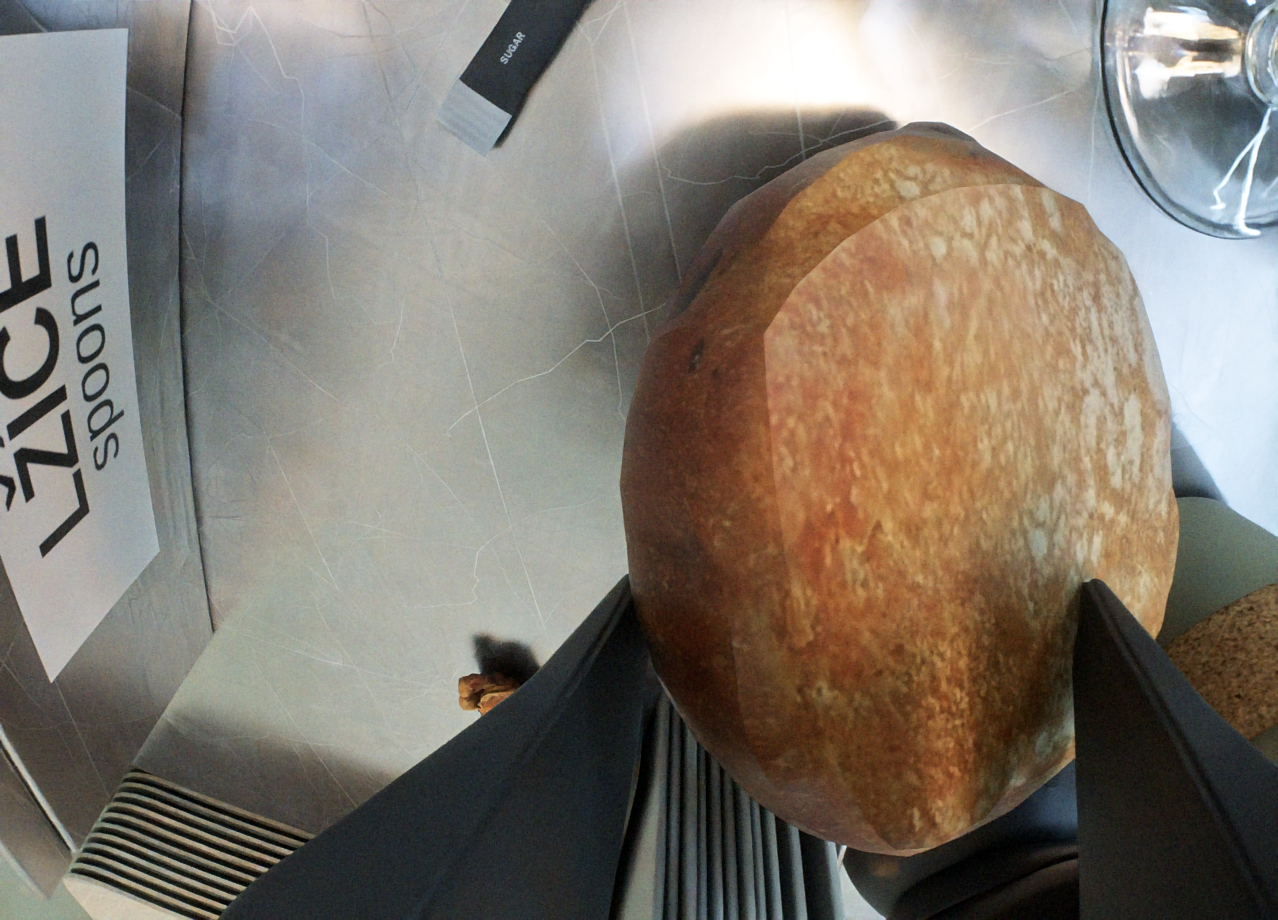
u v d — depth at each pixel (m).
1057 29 0.099
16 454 0.094
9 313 0.085
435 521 0.165
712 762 0.168
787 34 0.105
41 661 0.110
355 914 0.052
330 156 0.120
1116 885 0.064
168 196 0.119
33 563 0.104
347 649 0.193
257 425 0.153
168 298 0.131
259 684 0.208
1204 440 0.139
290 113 0.115
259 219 0.127
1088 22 0.097
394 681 0.199
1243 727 0.092
